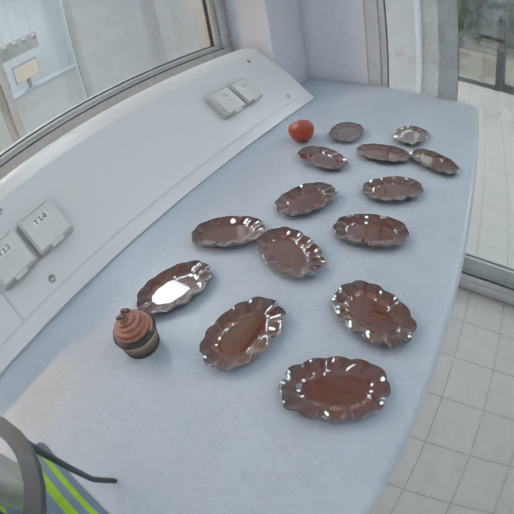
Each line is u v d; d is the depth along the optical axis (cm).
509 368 116.9
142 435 37.7
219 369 42.3
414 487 94.0
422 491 91.9
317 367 41.0
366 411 35.4
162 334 48.8
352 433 34.9
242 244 58.5
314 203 65.2
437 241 54.2
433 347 40.7
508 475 84.3
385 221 58.4
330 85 120.6
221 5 99.1
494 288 142.2
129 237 65.2
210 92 88.3
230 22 104.6
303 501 30.0
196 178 76.9
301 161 78.5
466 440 101.2
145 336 44.1
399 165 72.8
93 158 66.5
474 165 70.4
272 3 96.0
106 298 55.5
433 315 44.2
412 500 90.5
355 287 48.9
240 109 87.7
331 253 55.8
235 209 68.1
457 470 93.7
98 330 50.7
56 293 55.1
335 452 33.6
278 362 43.2
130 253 63.1
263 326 47.0
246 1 95.7
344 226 58.8
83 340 49.5
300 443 35.1
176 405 40.4
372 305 46.7
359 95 109.5
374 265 52.6
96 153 67.2
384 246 53.5
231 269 56.4
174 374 43.8
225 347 45.3
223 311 50.5
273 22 100.2
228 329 47.4
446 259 51.0
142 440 37.2
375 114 95.5
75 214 61.2
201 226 64.2
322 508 29.0
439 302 45.5
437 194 63.5
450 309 44.5
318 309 48.3
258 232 60.5
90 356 47.2
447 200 61.8
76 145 65.5
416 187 64.4
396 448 32.4
